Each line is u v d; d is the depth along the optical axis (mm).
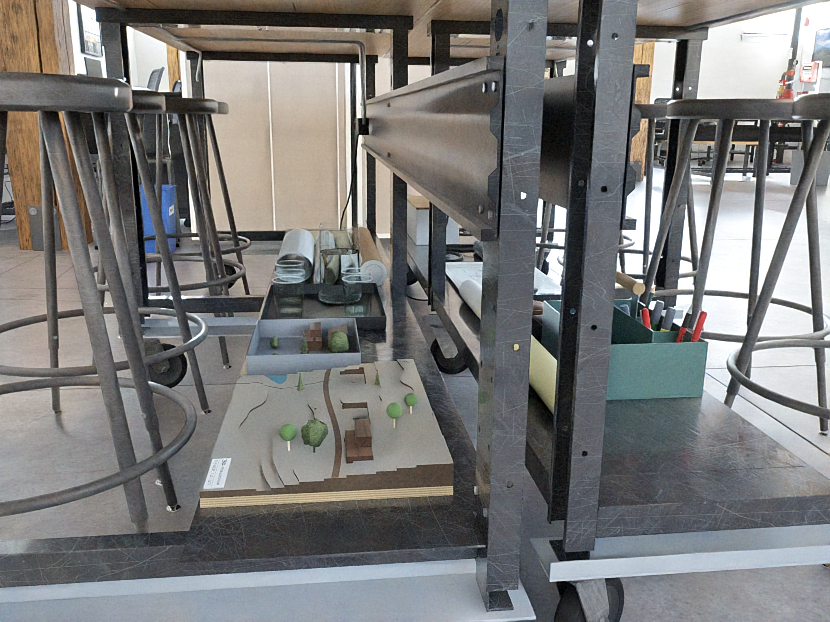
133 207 1767
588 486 871
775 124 9588
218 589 862
